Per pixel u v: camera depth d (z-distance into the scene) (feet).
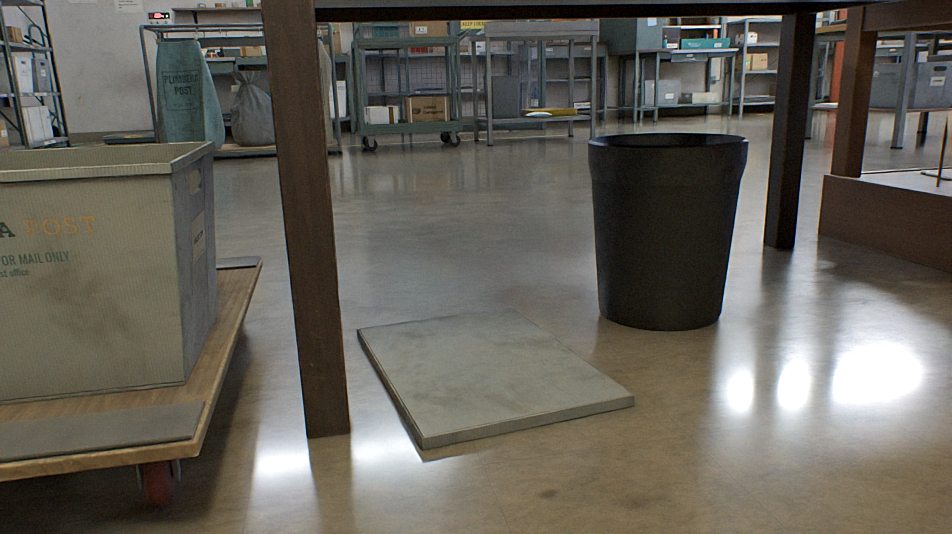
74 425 2.570
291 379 4.014
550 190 10.514
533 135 20.957
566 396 3.539
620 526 2.606
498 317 4.753
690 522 2.616
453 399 3.547
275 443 3.297
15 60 18.560
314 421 3.307
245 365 4.239
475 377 3.802
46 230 2.612
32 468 2.369
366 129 17.313
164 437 2.459
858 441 3.146
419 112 17.939
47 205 2.584
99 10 23.693
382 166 14.296
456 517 2.692
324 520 2.700
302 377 3.239
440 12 5.570
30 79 19.512
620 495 2.799
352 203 9.933
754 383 3.767
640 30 24.159
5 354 2.737
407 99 17.804
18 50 20.155
